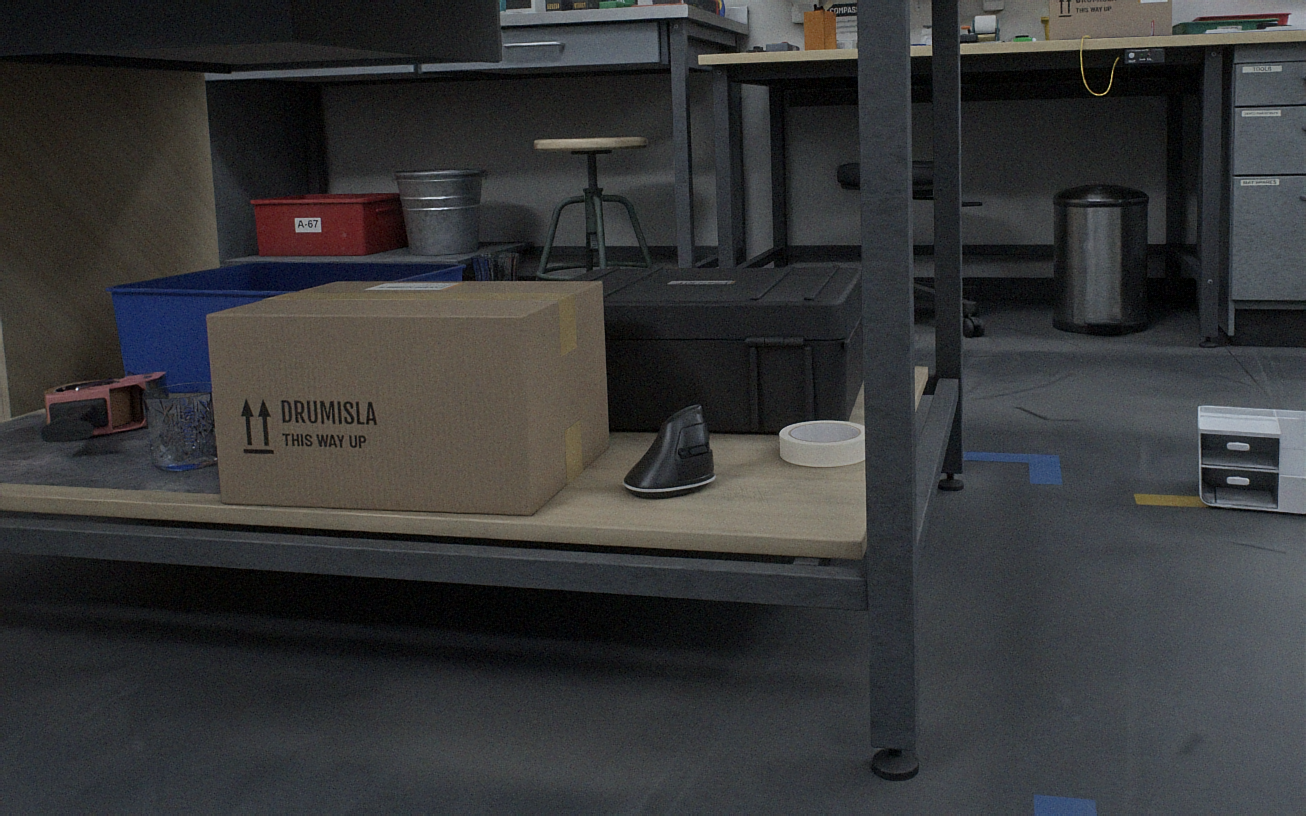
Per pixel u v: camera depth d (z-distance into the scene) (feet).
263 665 4.087
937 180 5.634
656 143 12.531
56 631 4.419
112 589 4.819
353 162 13.363
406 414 3.688
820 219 12.228
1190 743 3.420
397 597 4.655
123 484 4.098
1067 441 6.628
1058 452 6.416
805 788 3.242
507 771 3.369
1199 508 5.447
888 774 3.269
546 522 3.592
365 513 3.725
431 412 3.671
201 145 6.565
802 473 4.024
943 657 4.009
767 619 4.355
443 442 3.675
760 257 11.145
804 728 3.563
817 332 4.419
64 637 4.363
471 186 11.600
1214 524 5.230
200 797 3.278
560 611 4.478
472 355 3.622
